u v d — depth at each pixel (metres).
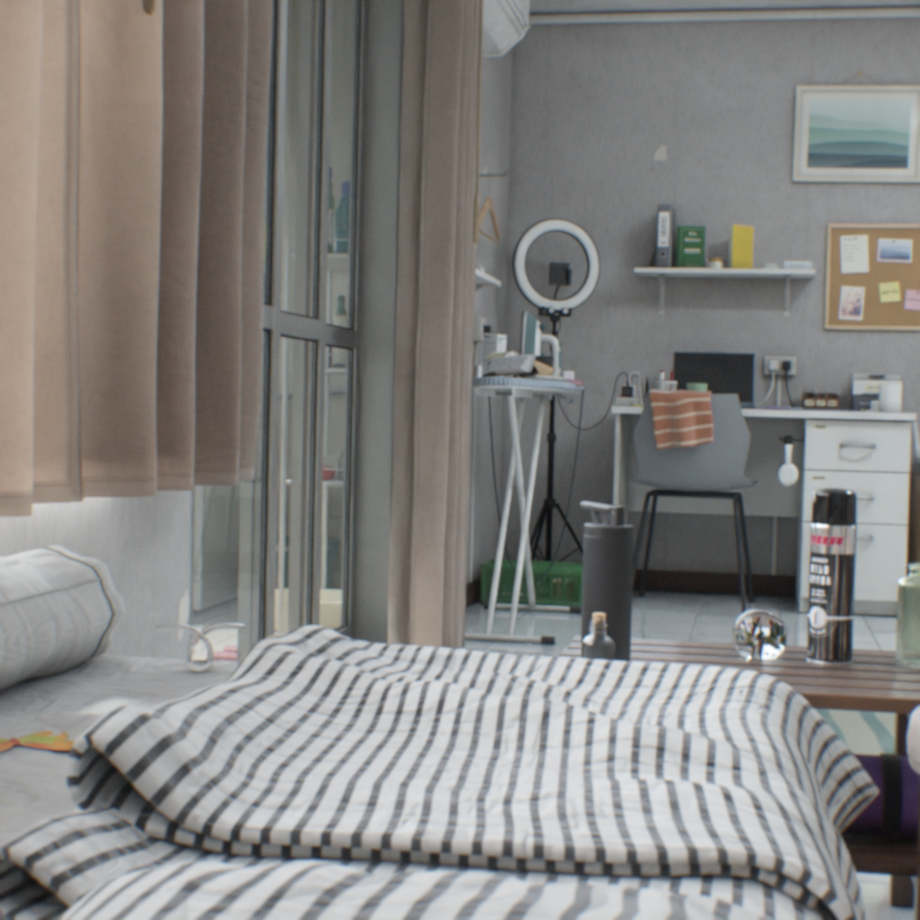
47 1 1.989
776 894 1.035
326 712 1.443
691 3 6.233
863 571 5.738
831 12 6.224
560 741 1.340
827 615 2.231
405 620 4.361
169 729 1.168
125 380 2.157
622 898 0.709
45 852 0.981
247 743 1.270
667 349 6.395
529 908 0.667
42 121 1.993
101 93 2.136
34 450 1.994
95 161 2.133
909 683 2.096
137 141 2.153
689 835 1.077
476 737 1.368
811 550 2.253
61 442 2.017
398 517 4.370
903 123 6.194
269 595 3.476
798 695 1.666
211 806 1.108
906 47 6.194
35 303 1.996
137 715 1.128
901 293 6.214
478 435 5.932
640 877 1.058
